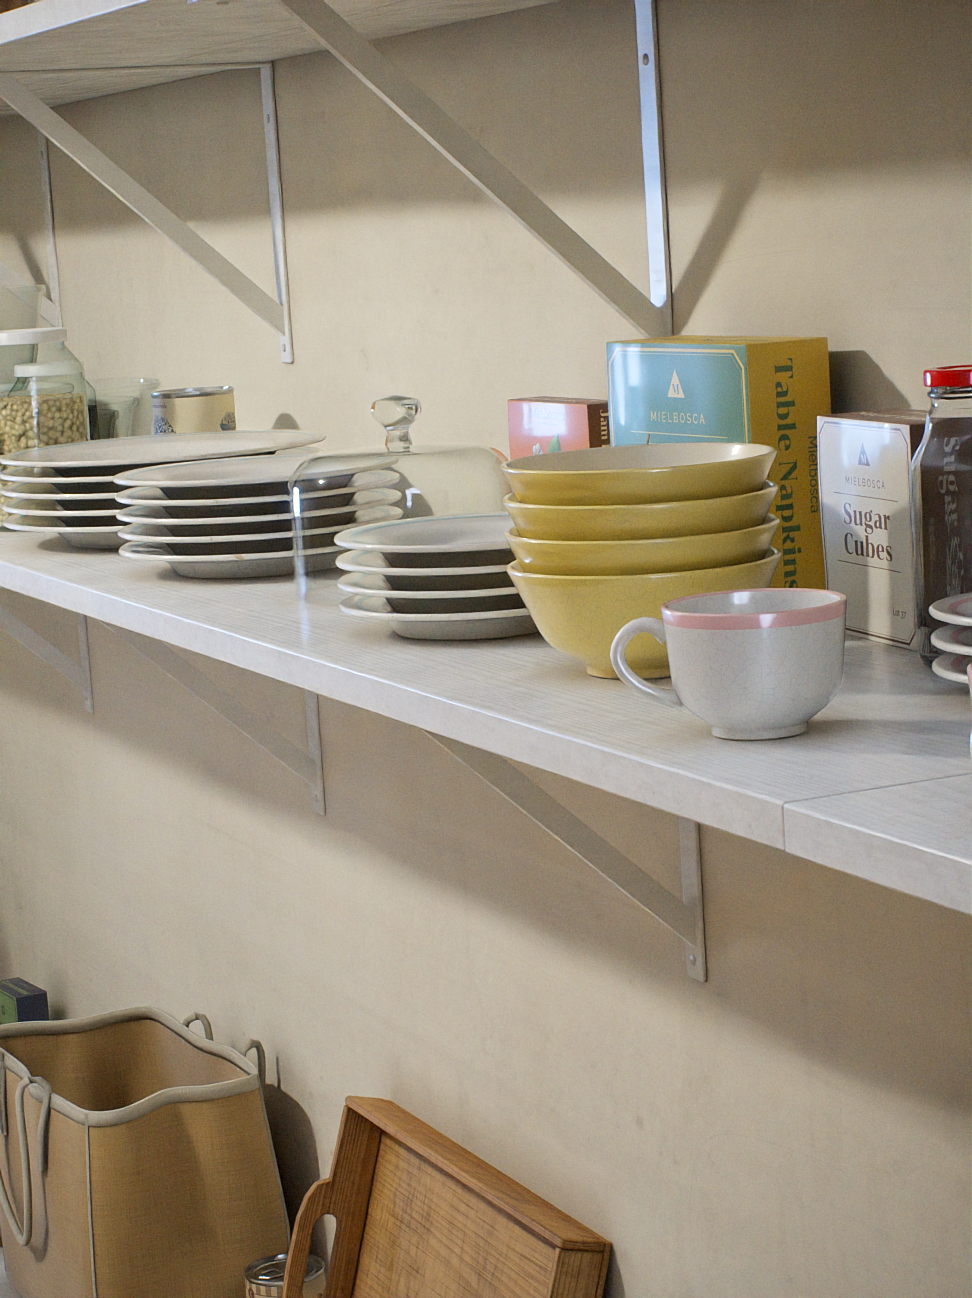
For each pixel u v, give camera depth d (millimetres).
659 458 1666
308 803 2789
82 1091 3111
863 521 1664
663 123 1993
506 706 1524
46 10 2080
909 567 1618
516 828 2353
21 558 2380
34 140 3371
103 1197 2785
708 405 1813
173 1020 3069
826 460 1699
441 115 1935
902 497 1616
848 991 1900
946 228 1697
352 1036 2753
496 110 2232
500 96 2223
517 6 2136
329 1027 2808
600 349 2119
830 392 1835
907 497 1611
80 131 3205
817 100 1809
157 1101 2804
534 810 2017
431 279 2381
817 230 1827
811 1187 1975
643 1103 2197
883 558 1647
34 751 3682
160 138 2961
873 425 1639
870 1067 1886
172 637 1982
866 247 1777
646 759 1356
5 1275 3122
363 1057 2732
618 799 2177
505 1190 2387
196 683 2690
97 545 2414
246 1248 2845
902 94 1722
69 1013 3673
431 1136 2547
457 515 1891
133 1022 3143
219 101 2790
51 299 3368
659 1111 2174
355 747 2659
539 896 2327
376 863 2644
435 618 1736
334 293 2578
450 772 2463
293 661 1770
